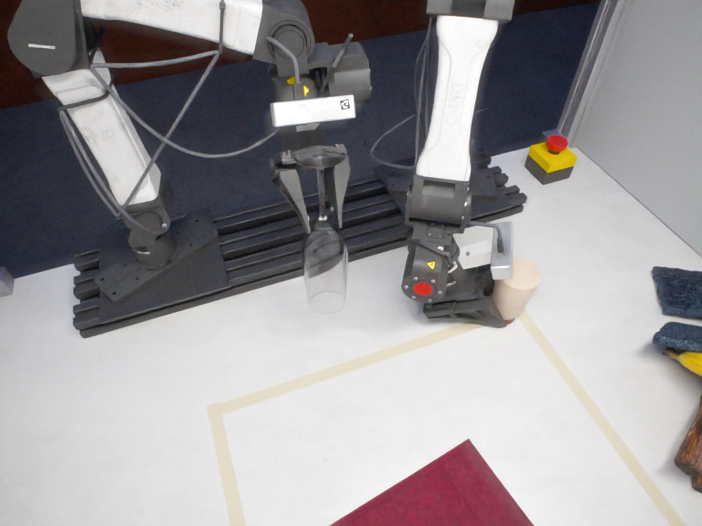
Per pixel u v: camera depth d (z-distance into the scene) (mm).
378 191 911
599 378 679
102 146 588
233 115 2573
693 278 770
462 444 616
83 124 562
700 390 662
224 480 593
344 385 678
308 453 615
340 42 3126
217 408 657
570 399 658
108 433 634
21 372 696
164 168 2273
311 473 598
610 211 910
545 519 558
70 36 468
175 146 579
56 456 614
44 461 609
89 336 733
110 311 712
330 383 681
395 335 732
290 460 609
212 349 720
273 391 673
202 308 771
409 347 718
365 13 3044
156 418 648
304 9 545
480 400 660
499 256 627
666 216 878
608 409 647
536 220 896
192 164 2290
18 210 2091
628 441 617
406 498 573
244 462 608
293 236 826
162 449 620
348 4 2964
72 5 447
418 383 679
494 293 703
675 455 603
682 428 627
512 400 659
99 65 491
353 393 670
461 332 734
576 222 891
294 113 507
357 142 2390
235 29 507
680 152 815
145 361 707
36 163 2320
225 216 856
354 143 2384
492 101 2636
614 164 963
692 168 802
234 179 2209
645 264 820
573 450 611
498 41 3141
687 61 757
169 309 754
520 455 609
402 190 872
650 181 891
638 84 857
